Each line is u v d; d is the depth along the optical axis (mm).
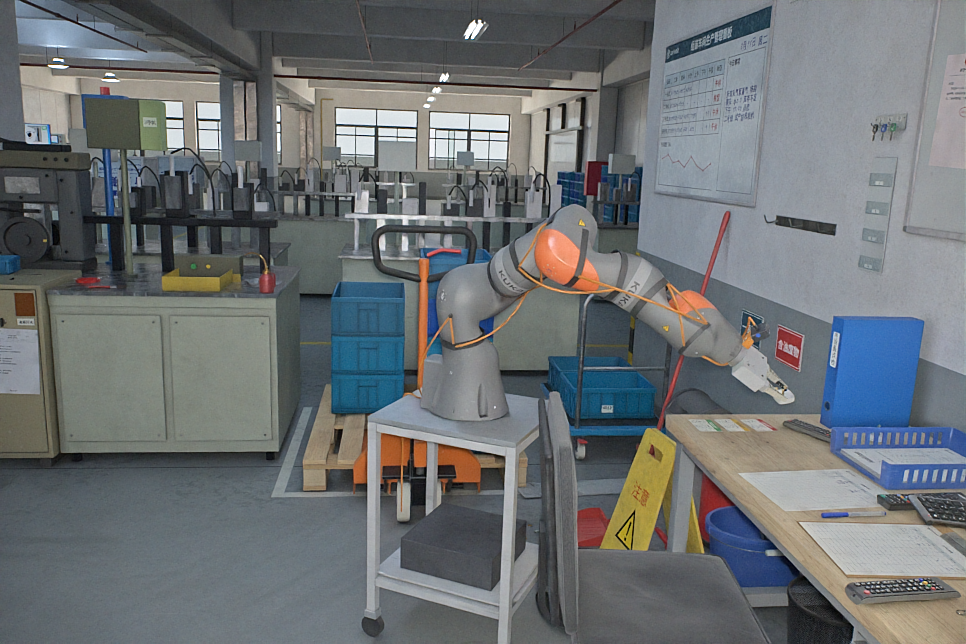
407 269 5216
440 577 2389
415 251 5497
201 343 3626
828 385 2254
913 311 2309
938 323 2202
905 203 2351
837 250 2709
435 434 2236
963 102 2101
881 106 2473
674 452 2450
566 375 4358
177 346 3617
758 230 3299
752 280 3349
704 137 3875
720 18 3713
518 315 5362
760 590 2425
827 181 2777
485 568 2320
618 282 1955
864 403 2239
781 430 2218
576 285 1973
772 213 3178
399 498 3154
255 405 3713
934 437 2091
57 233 4170
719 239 3595
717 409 3239
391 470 3217
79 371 3593
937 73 2204
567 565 1658
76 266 4008
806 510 1702
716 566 2027
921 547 1545
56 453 3644
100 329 3565
